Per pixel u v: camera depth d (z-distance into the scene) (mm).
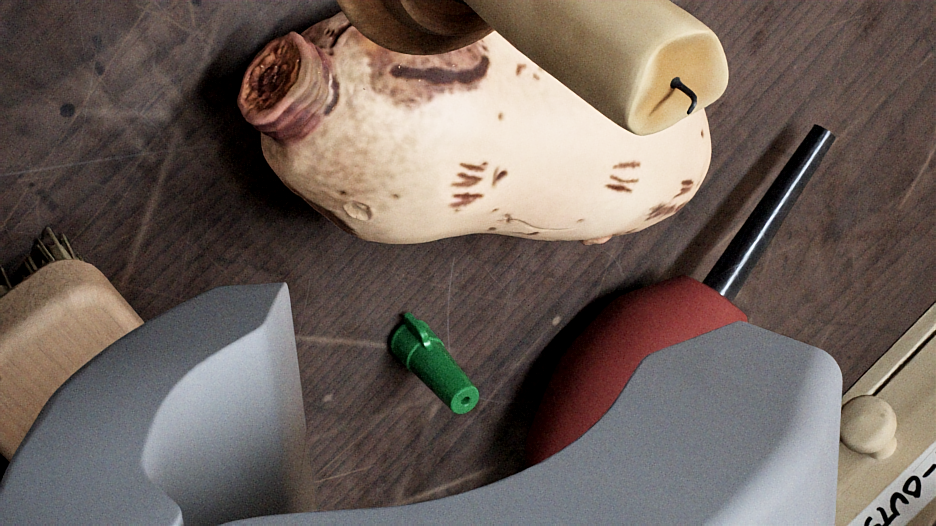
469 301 469
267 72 357
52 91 363
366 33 230
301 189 363
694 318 472
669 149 393
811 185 525
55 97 364
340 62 355
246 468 227
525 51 205
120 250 395
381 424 477
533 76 367
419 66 352
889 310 587
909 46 514
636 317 473
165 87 378
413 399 478
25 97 360
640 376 204
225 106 390
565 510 173
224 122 392
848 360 590
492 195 366
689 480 178
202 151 393
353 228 371
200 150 392
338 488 482
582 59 192
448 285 461
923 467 567
